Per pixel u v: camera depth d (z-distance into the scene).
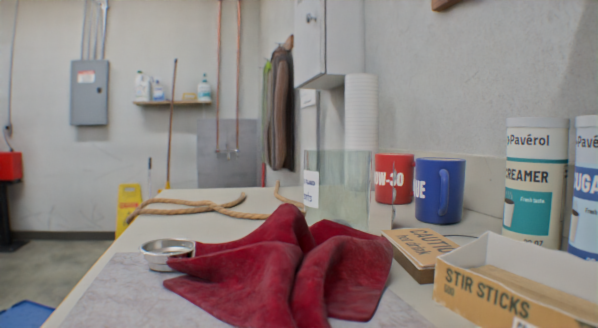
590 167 0.282
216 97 3.580
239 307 0.239
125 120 3.369
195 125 3.548
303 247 0.329
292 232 0.295
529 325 0.181
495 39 0.562
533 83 0.488
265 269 0.257
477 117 0.624
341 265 0.292
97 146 3.314
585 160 0.289
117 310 0.237
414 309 0.251
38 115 3.128
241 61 3.614
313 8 1.129
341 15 1.076
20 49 3.014
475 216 0.566
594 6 0.362
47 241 3.186
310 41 1.172
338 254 0.290
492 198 0.557
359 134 0.853
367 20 1.078
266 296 0.226
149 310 0.243
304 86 1.357
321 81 1.232
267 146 2.319
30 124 3.111
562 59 0.430
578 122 0.299
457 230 0.481
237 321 0.223
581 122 0.292
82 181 3.296
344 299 0.264
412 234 0.399
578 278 0.201
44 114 3.144
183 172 3.551
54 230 3.244
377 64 1.026
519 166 0.365
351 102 0.858
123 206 3.132
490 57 0.579
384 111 0.995
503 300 0.202
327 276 0.285
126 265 0.332
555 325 0.164
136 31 3.324
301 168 1.937
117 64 3.304
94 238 3.356
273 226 0.302
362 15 1.093
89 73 3.125
